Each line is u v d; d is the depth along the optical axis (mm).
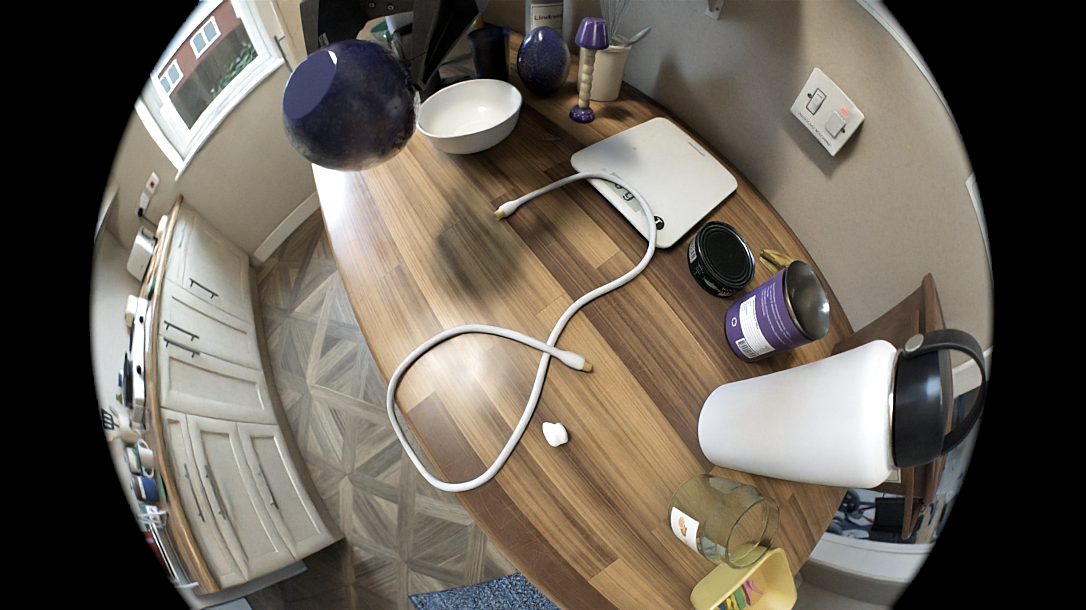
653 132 357
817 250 306
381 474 993
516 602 817
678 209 310
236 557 234
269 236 1246
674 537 213
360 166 145
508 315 285
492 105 365
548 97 405
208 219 754
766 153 304
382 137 132
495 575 869
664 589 191
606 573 203
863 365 80
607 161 331
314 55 74
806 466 106
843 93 120
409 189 337
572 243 311
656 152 342
